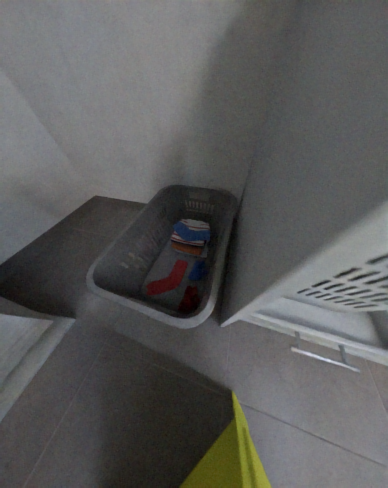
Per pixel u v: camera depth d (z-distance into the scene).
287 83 0.220
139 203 0.912
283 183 0.147
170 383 0.408
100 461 0.327
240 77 0.379
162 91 0.448
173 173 0.673
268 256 0.147
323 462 0.317
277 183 0.167
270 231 0.156
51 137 0.706
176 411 0.373
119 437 0.348
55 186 0.762
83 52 0.429
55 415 0.375
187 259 0.687
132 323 0.513
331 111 0.088
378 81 0.059
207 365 0.431
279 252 0.122
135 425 0.359
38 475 0.317
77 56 0.440
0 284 0.631
